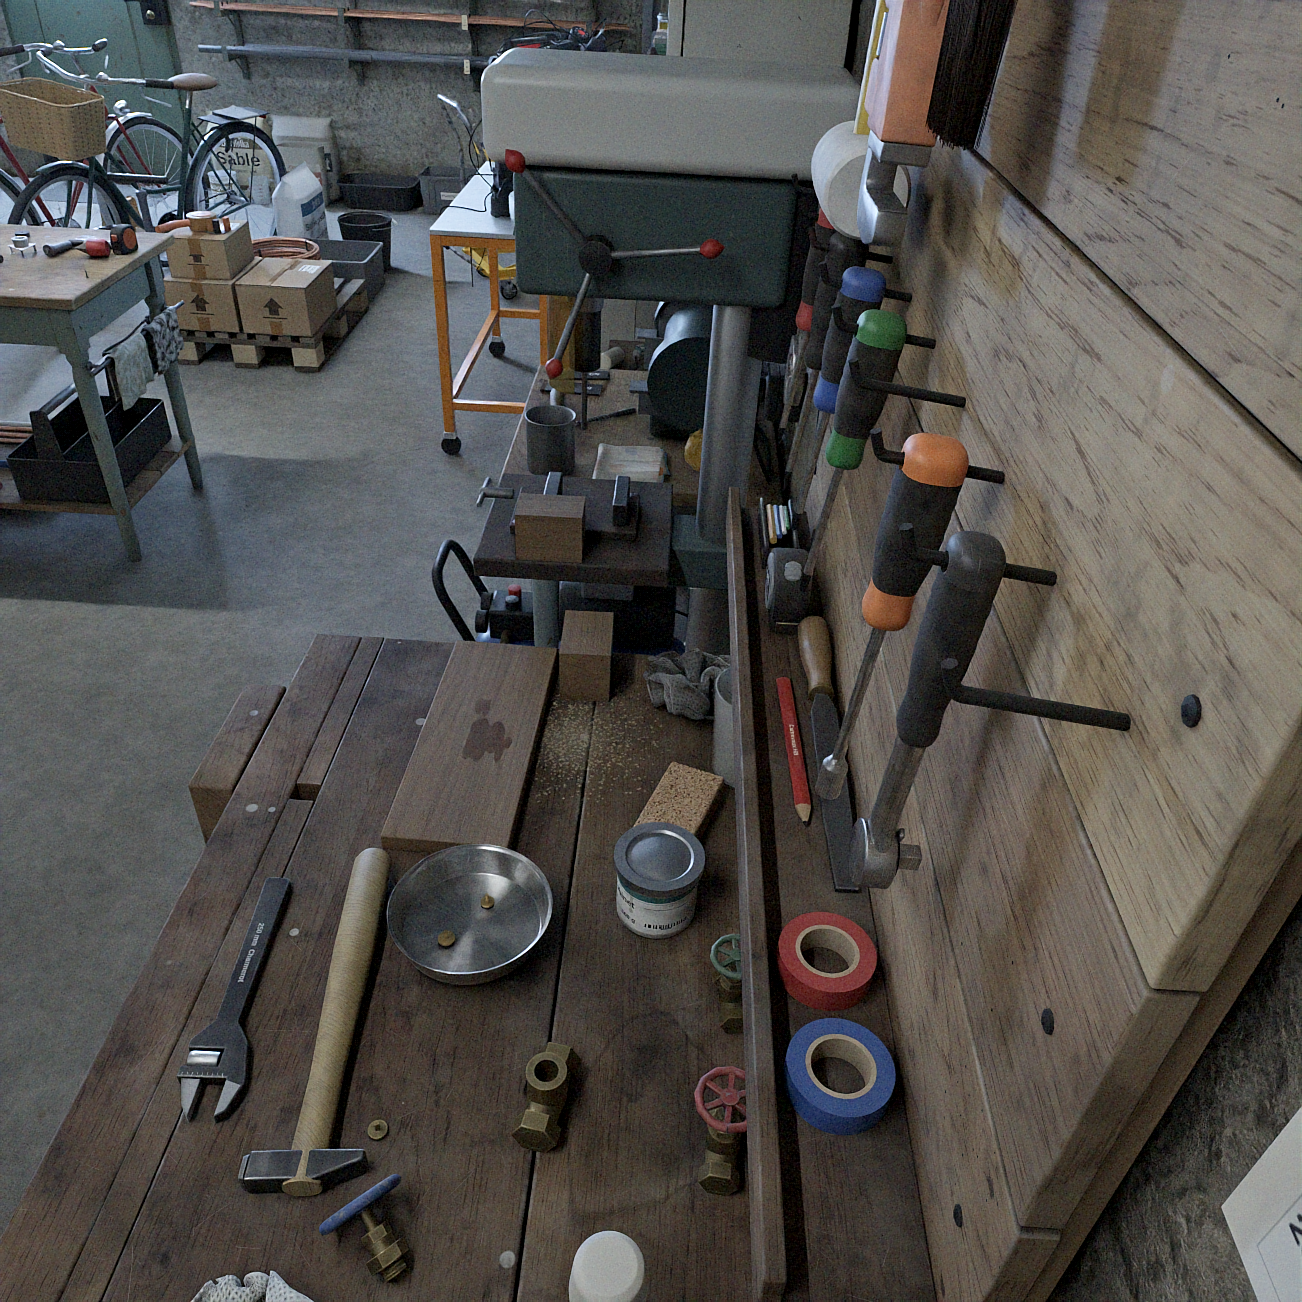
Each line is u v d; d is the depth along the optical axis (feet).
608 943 3.186
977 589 1.340
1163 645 1.071
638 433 6.403
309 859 3.406
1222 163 1.013
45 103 12.728
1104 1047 1.148
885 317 2.047
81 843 7.184
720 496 4.759
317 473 11.739
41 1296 2.339
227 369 14.050
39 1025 6.053
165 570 9.998
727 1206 2.564
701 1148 2.680
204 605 9.553
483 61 19.549
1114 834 1.156
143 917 6.703
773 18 4.454
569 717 4.042
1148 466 1.129
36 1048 5.935
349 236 17.215
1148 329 1.156
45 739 8.014
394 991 3.017
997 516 1.632
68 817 7.373
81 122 13.043
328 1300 2.358
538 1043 2.902
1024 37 1.645
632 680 4.248
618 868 3.109
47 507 9.749
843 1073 2.007
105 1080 2.759
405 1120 2.706
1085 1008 1.203
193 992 2.986
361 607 9.636
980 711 1.656
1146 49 1.199
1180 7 1.121
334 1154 2.548
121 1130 2.653
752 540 3.644
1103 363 1.265
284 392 13.514
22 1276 2.370
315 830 3.510
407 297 16.762
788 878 2.399
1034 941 1.370
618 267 4.058
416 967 3.032
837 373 2.398
